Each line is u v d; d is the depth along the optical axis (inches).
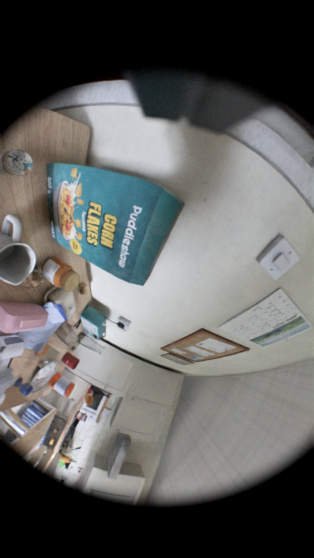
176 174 6.70
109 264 8.49
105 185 4.77
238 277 11.06
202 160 5.46
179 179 6.92
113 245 7.28
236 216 7.45
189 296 15.28
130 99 2.60
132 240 6.72
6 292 5.41
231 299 13.34
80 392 35.77
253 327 15.16
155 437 36.32
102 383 42.61
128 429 36.26
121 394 42.44
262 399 23.52
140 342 37.73
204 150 4.91
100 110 3.28
